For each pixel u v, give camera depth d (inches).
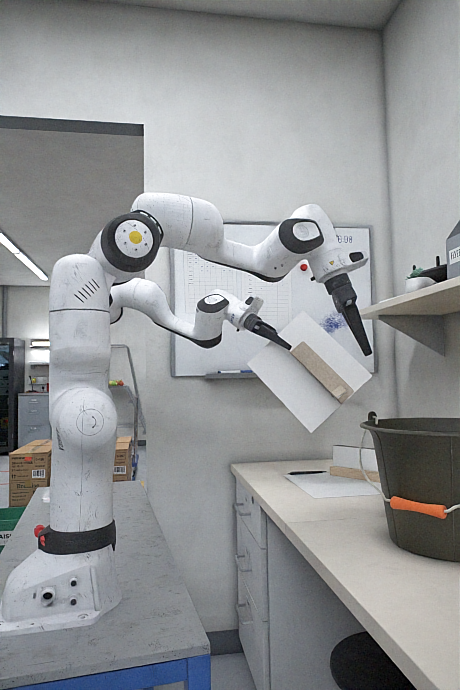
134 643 28.68
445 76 66.10
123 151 126.77
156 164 76.26
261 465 72.63
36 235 198.25
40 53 74.56
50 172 138.67
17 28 74.26
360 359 78.90
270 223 77.85
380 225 81.52
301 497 52.93
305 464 72.78
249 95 79.39
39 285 301.59
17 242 207.69
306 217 43.66
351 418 78.55
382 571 32.56
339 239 79.67
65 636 29.61
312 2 77.39
